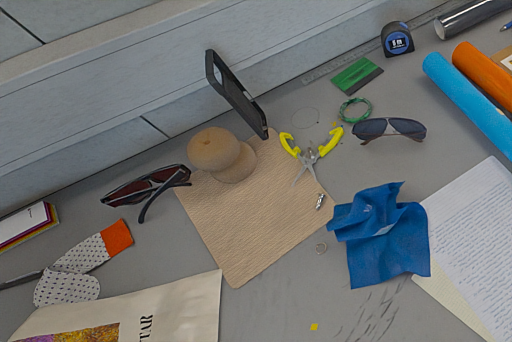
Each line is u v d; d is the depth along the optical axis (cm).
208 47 58.6
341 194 62.2
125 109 58.4
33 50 50.8
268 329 51.9
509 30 79.9
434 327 50.6
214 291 54.2
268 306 53.5
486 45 78.1
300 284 54.9
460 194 60.5
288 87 75.9
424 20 83.5
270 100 74.4
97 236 61.0
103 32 51.9
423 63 71.1
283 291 54.5
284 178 64.2
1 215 64.7
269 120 71.7
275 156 66.8
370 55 79.0
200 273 56.8
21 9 47.9
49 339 48.8
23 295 57.1
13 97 49.8
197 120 72.0
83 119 56.2
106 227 62.0
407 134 63.4
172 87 59.9
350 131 68.9
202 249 58.8
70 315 51.5
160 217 62.3
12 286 57.9
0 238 60.0
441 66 68.5
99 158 66.9
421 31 81.8
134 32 51.9
